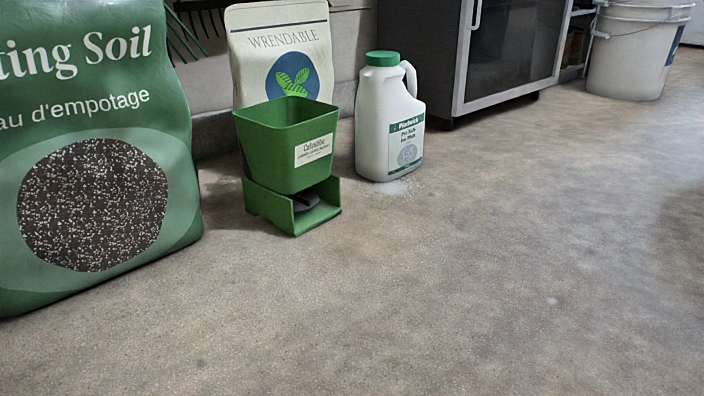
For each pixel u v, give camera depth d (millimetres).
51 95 661
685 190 1108
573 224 978
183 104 801
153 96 761
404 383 626
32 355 675
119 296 788
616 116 1591
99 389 622
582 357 662
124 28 695
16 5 611
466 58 1332
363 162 1158
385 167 1133
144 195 799
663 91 1856
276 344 689
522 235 943
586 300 768
